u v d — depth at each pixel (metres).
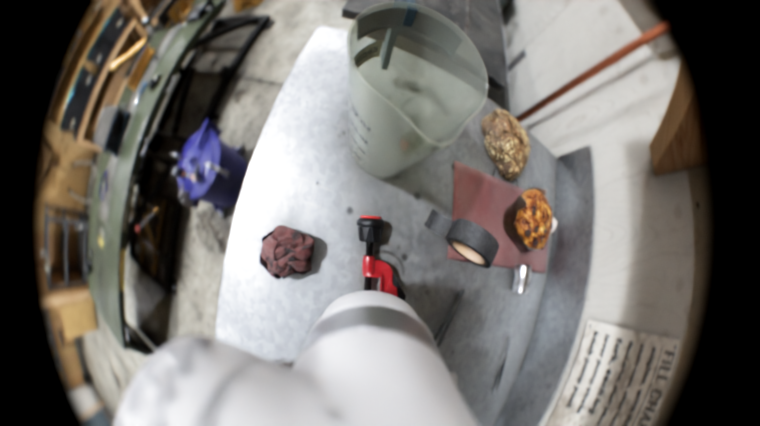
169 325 0.898
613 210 0.183
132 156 0.456
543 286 0.323
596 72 0.165
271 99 1.120
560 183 0.331
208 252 1.011
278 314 0.247
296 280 0.254
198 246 0.998
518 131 0.277
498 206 0.305
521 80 0.510
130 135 0.448
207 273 1.001
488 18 0.344
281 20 1.149
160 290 0.903
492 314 0.298
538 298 0.320
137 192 0.832
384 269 0.253
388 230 0.277
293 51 1.156
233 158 0.844
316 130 0.268
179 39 0.507
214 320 0.988
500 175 0.313
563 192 0.319
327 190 0.267
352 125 0.186
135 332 0.711
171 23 0.472
